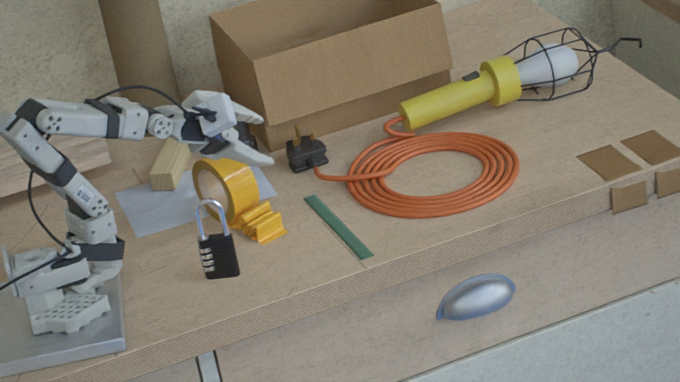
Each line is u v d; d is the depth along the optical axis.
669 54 2.348
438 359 1.928
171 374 1.794
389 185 1.954
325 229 1.888
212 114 1.741
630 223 1.952
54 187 1.751
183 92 2.270
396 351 1.899
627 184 1.891
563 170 1.922
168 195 2.016
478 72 2.042
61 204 2.038
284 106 2.038
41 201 2.053
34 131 1.662
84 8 2.164
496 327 1.941
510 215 1.853
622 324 2.013
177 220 1.958
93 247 1.765
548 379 2.004
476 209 1.875
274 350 1.833
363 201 1.917
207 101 1.758
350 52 2.050
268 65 2.017
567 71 2.060
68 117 1.671
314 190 1.972
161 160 2.045
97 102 1.743
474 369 1.953
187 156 2.081
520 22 2.300
